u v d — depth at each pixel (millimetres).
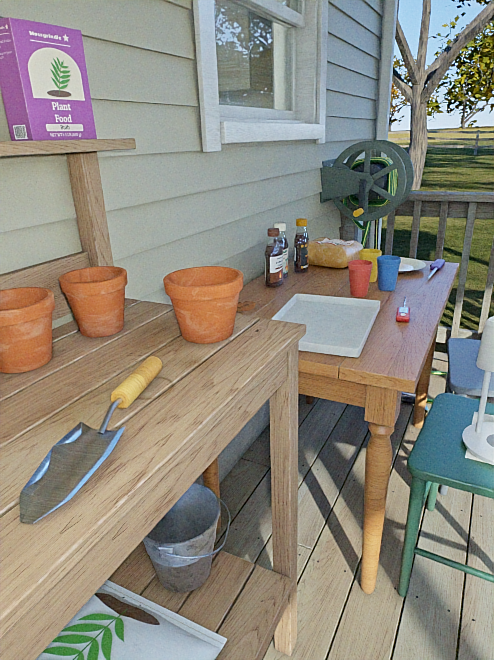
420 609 1282
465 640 1200
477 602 1296
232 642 936
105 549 475
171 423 590
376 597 1320
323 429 2085
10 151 688
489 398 2278
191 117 1297
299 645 1203
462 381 1533
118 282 832
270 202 1812
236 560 1118
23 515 447
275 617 982
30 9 825
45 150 740
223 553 1138
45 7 852
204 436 626
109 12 986
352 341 1167
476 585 1344
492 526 1542
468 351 1740
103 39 979
